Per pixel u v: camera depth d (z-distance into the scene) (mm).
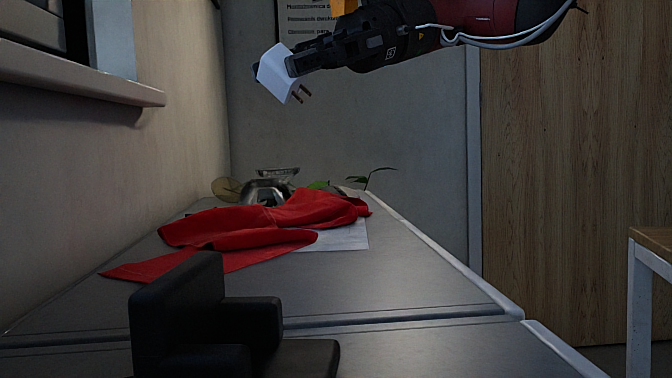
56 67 466
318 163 1968
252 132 1936
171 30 1083
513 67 1993
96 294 496
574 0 589
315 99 1943
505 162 2029
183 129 1152
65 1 810
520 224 2060
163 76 998
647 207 2096
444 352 336
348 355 337
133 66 828
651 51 2031
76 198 582
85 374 325
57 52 749
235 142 1935
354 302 442
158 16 982
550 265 2088
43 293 498
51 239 520
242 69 1910
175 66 1104
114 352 357
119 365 336
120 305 460
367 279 509
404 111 1975
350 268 553
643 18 2015
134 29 828
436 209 2024
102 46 821
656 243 660
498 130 2014
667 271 628
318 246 667
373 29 537
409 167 1998
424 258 583
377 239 697
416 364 320
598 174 2065
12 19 616
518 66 1995
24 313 463
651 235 702
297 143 1954
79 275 580
